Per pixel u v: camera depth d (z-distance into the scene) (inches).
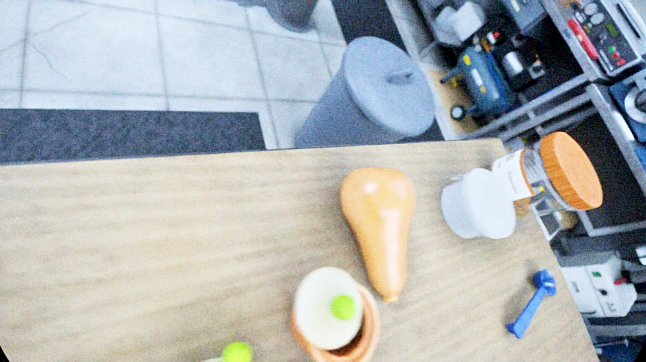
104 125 39.38
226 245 8.31
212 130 46.83
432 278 11.56
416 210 12.57
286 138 53.37
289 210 9.68
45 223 6.55
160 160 8.30
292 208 9.76
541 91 80.18
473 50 78.13
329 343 6.63
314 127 45.58
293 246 9.27
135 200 7.62
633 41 50.95
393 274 9.17
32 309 5.91
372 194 8.70
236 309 7.80
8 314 5.67
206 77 50.09
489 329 12.02
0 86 35.17
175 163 8.47
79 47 41.70
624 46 51.35
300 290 6.89
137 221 7.46
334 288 6.95
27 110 35.70
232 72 53.10
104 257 6.85
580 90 72.62
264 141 50.87
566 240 76.12
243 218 8.84
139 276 7.04
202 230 8.15
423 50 91.36
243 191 9.16
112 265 6.87
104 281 6.68
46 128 35.96
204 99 48.34
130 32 46.41
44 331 5.87
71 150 36.43
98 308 6.45
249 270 8.35
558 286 15.77
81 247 6.71
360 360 7.15
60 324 6.04
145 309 6.86
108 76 42.19
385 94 35.90
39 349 5.72
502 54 73.41
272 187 9.70
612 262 59.28
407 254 11.40
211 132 46.58
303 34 66.54
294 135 54.50
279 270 8.77
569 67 74.12
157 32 48.77
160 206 7.86
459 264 12.61
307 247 9.49
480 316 12.05
